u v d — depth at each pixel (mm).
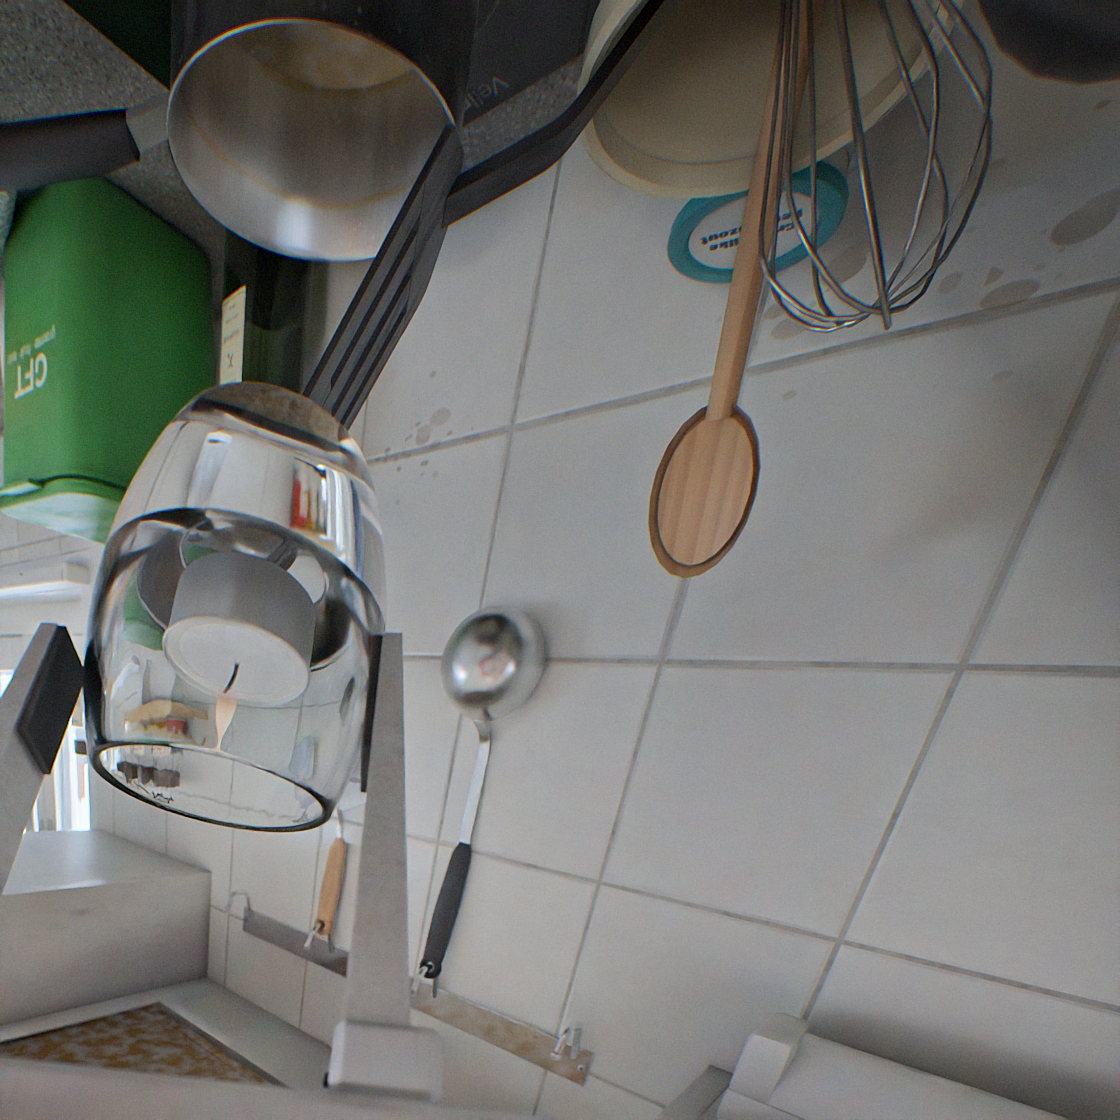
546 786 505
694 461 318
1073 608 306
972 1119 317
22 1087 77
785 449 368
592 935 503
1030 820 329
